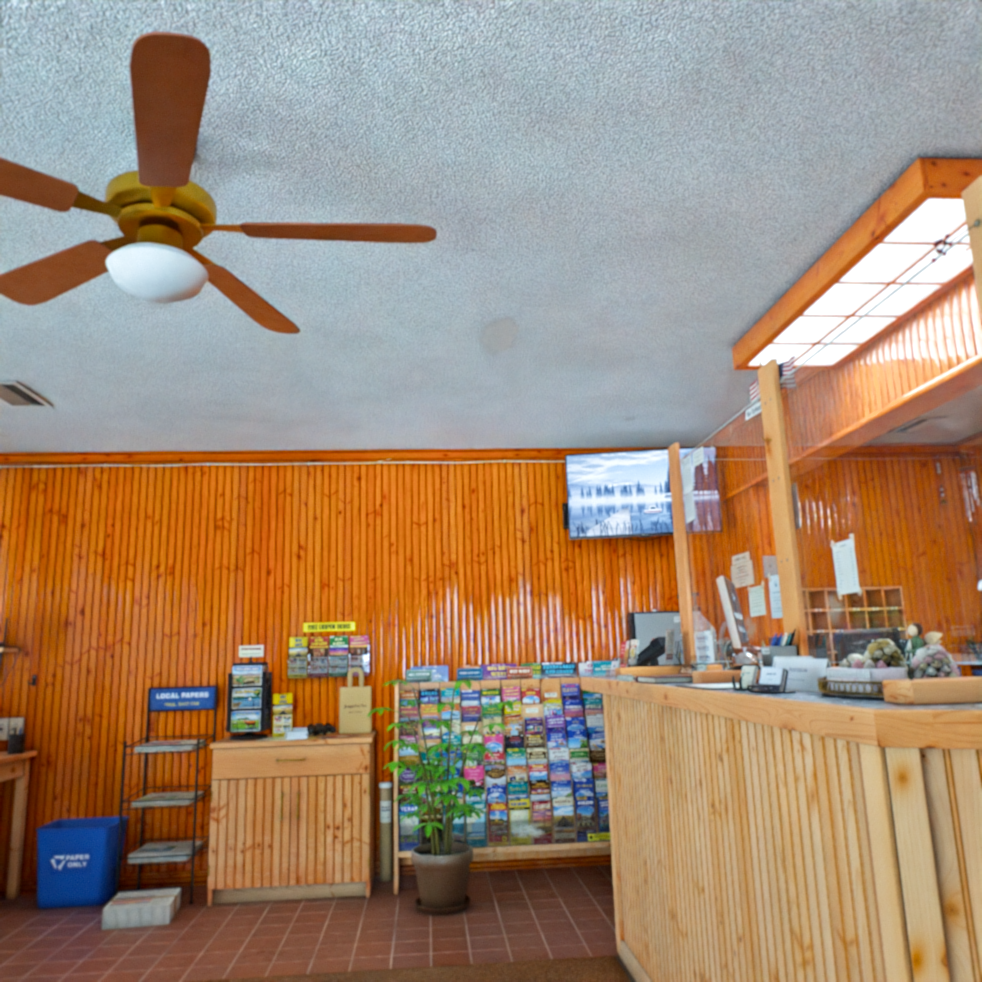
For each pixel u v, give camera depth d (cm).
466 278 274.0
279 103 185.7
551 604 485.7
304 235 197.9
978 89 188.1
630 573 493.4
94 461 481.5
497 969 305.7
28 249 246.7
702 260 266.3
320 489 489.2
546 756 443.8
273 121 191.8
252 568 476.6
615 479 472.1
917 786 129.6
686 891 238.3
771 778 178.3
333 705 464.2
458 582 484.3
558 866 454.2
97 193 218.7
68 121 189.6
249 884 401.7
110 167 207.5
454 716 456.8
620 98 187.5
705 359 356.8
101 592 467.1
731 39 170.4
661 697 233.6
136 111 149.9
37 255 250.4
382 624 475.7
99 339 315.7
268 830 407.5
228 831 405.9
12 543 468.9
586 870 445.5
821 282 264.1
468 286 279.9
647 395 404.2
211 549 476.9
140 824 443.5
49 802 442.2
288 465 490.7
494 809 427.2
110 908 371.9
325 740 417.0
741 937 196.8
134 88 143.8
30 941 355.6
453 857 378.6
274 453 488.0
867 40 171.8
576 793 434.0
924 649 149.9
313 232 195.8
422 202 227.6
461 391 389.8
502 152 206.2
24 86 177.9
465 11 160.9
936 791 129.3
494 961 316.2
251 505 484.1
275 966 317.8
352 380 370.1
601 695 471.5
